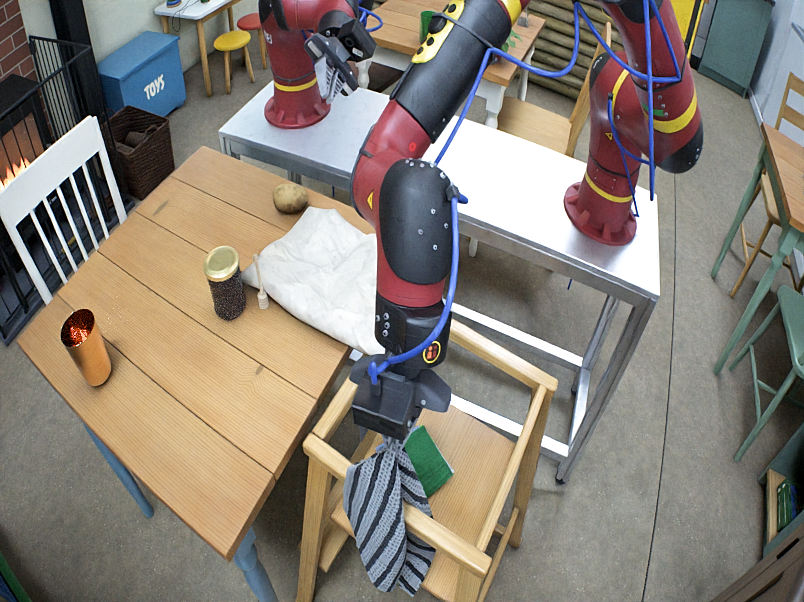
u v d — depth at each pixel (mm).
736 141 3201
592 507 1526
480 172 1249
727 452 1635
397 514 700
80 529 1371
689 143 739
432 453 1022
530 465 1098
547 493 1559
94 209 2246
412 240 524
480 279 2128
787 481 1371
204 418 819
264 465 776
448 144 637
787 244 1390
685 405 1768
